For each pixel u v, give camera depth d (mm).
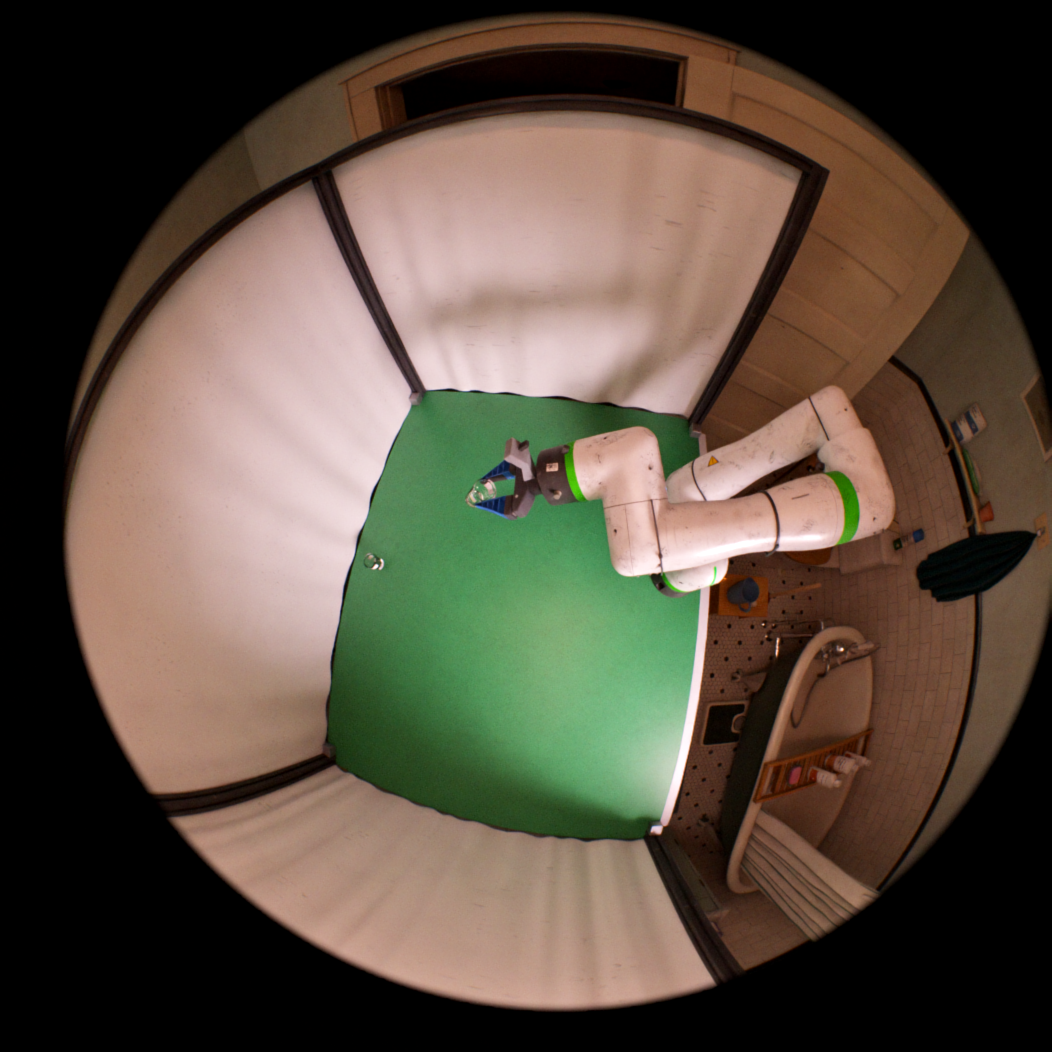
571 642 806
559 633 815
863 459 338
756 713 1054
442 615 828
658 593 852
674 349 797
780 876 313
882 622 931
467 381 1072
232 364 328
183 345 180
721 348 750
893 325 442
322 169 219
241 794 194
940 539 633
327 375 635
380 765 639
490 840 518
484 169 359
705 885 491
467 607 838
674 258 529
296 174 170
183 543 270
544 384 1041
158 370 141
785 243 360
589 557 891
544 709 737
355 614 817
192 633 265
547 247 559
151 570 178
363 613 820
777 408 1058
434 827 511
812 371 817
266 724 421
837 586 1366
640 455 431
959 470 513
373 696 727
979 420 320
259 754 348
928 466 727
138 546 147
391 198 394
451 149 296
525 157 332
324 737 645
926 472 743
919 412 754
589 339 822
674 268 556
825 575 1501
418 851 381
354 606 826
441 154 303
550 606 841
